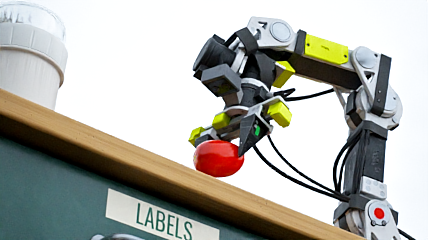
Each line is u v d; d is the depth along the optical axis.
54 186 0.952
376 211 1.486
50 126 0.939
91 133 0.970
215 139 1.479
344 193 1.554
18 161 0.933
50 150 0.966
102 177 0.996
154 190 1.036
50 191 0.946
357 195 1.484
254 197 1.091
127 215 1.000
